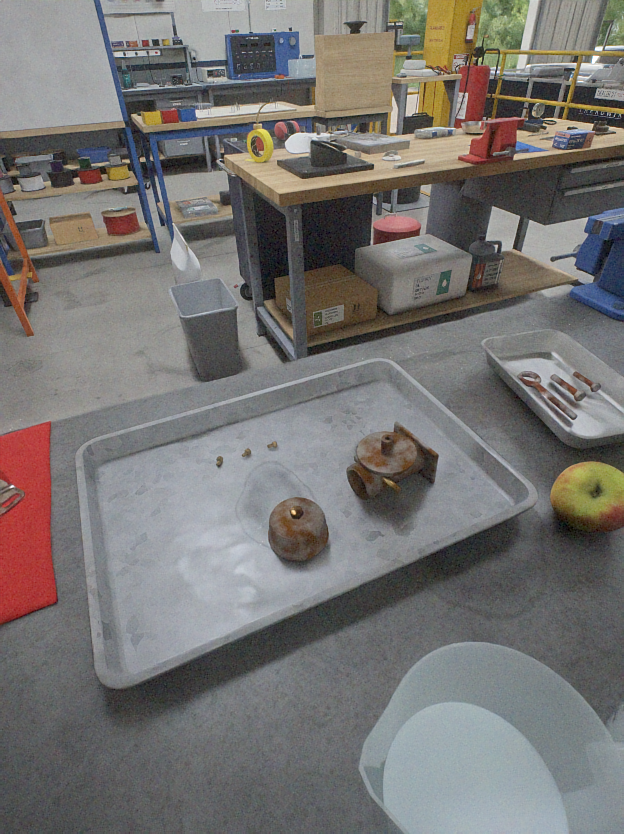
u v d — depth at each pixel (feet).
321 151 5.694
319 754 1.128
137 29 17.524
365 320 7.612
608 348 2.484
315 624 1.377
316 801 1.059
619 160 6.757
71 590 1.488
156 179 18.756
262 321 8.491
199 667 1.293
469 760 0.833
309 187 5.298
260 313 8.114
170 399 2.262
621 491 1.456
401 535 1.596
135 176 12.204
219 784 1.089
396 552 1.544
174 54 18.363
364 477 1.631
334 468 1.852
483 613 1.385
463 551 1.552
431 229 10.052
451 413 1.952
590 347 2.497
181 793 1.078
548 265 9.110
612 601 1.403
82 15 9.134
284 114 11.479
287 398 2.171
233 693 1.239
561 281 8.526
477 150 6.017
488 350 2.249
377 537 1.593
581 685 1.227
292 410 2.147
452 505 1.688
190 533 1.632
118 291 10.444
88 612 1.429
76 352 8.439
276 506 1.584
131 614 1.409
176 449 1.969
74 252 12.499
